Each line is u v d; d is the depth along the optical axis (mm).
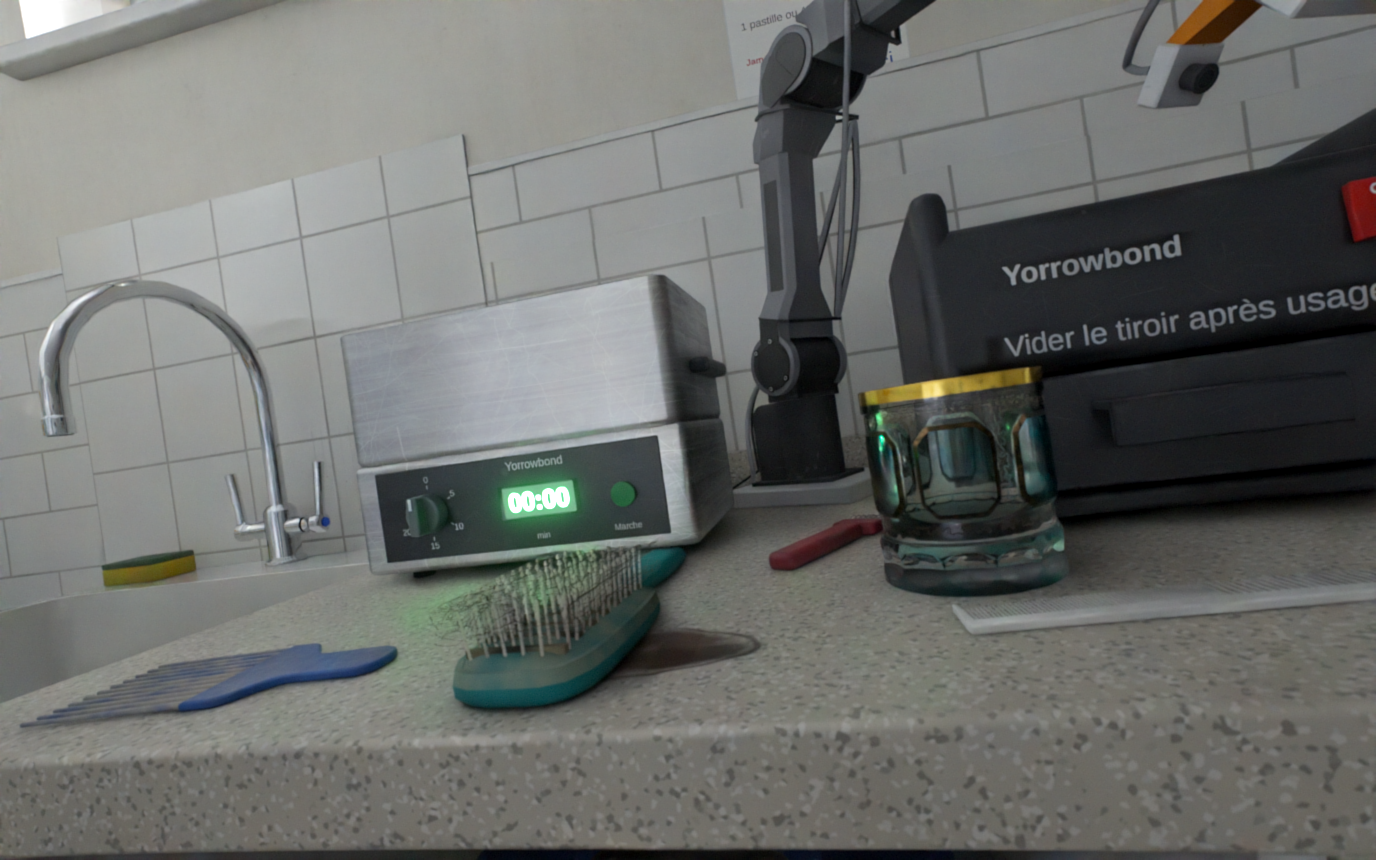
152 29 983
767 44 813
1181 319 352
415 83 918
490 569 515
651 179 848
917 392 283
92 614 882
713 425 563
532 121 883
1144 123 725
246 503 992
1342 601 219
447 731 218
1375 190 326
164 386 1018
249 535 914
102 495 1049
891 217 784
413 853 579
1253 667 184
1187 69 411
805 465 656
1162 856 274
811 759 187
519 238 888
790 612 295
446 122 910
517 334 475
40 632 867
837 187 667
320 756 222
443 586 472
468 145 904
